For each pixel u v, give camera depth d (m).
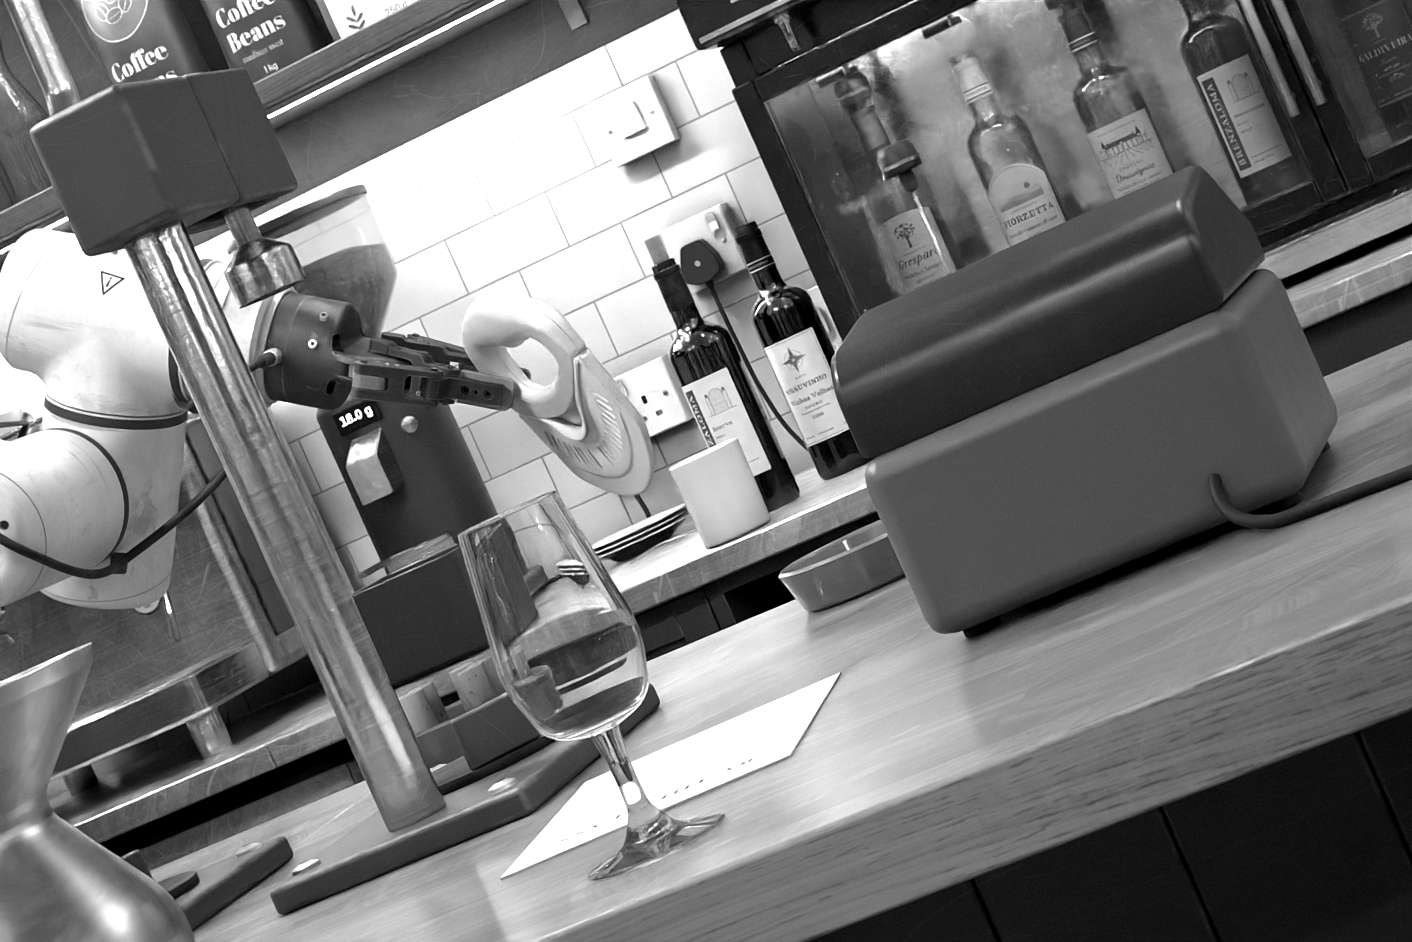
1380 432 1.639
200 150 1.729
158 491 2.242
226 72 1.799
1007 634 1.525
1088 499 1.522
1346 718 1.173
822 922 1.241
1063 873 1.472
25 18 1.760
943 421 1.546
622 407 2.039
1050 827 1.210
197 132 1.734
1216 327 1.494
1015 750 1.210
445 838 1.675
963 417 1.543
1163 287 1.506
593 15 3.993
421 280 4.100
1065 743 1.203
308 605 1.700
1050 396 1.521
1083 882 1.471
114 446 2.210
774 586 3.574
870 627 1.800
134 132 1.671
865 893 1.234
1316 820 1.436
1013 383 1.533
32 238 2.228
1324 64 3.411
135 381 2.209
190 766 3.736
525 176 4.040
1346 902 1.439
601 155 4.008
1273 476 1.497
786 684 1.717
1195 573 1.446
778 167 3.582
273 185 1.797
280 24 3.975
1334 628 1.169
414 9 3.770
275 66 3.985
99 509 2.165
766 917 1.247
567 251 4.041
